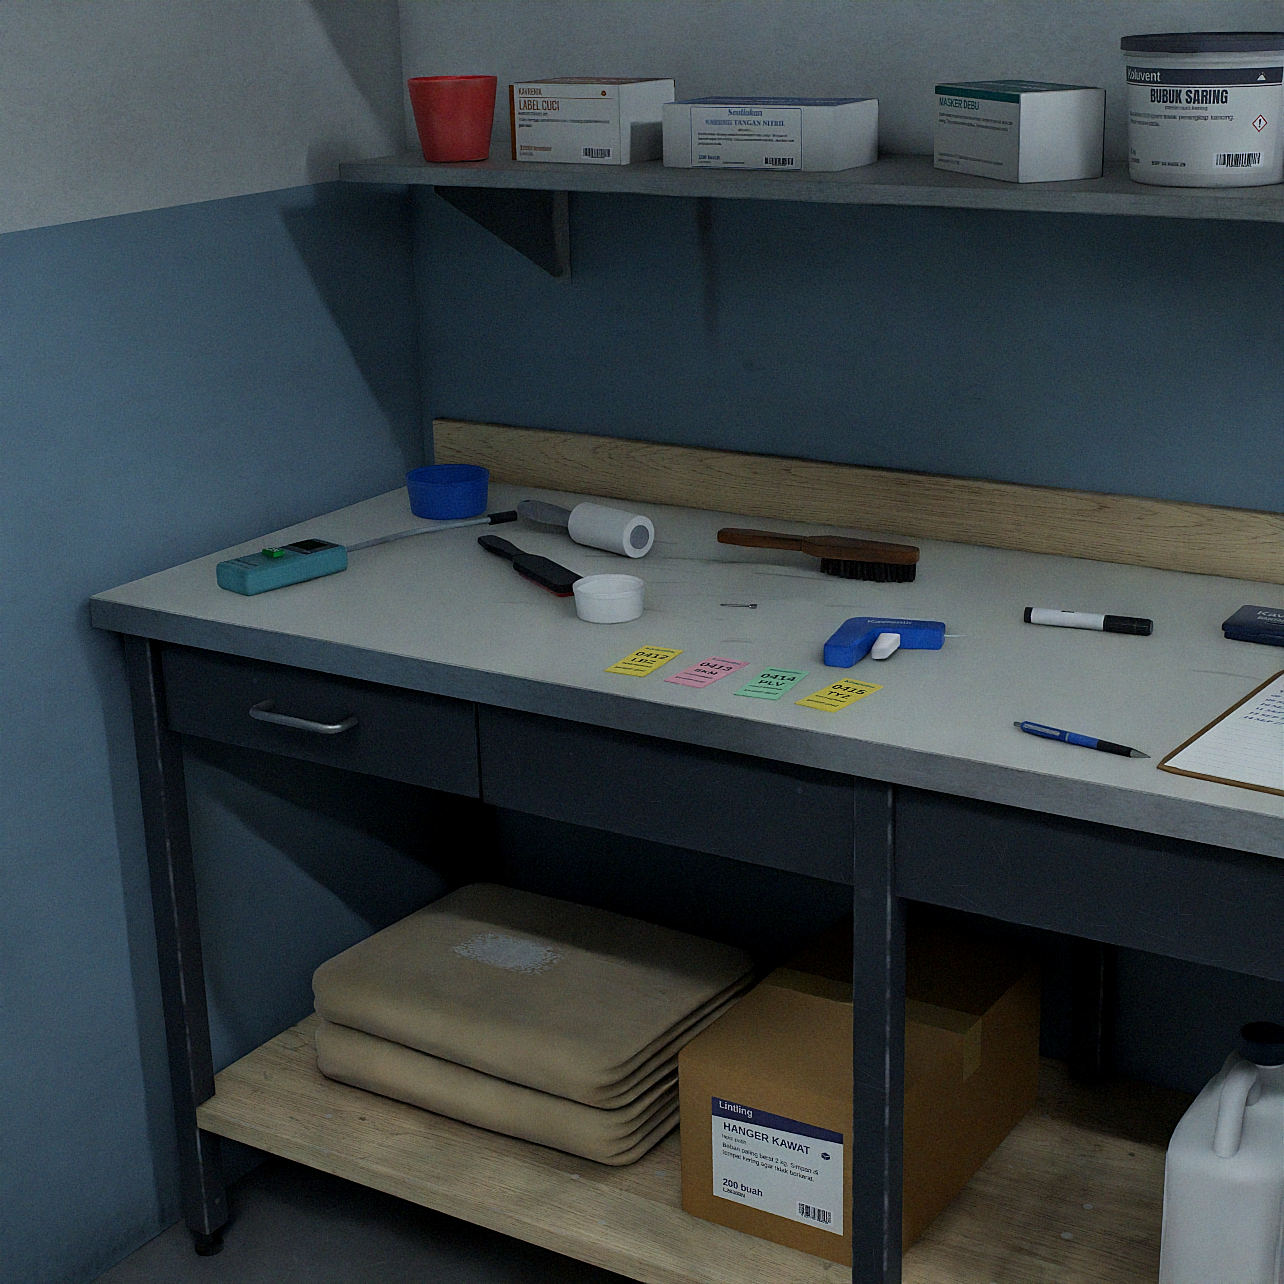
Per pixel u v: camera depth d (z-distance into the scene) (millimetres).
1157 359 2445
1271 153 2122
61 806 2554
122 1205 2744
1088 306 2472
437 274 2954
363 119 2839
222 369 2680
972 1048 2429
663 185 2379
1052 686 2118
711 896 2998
